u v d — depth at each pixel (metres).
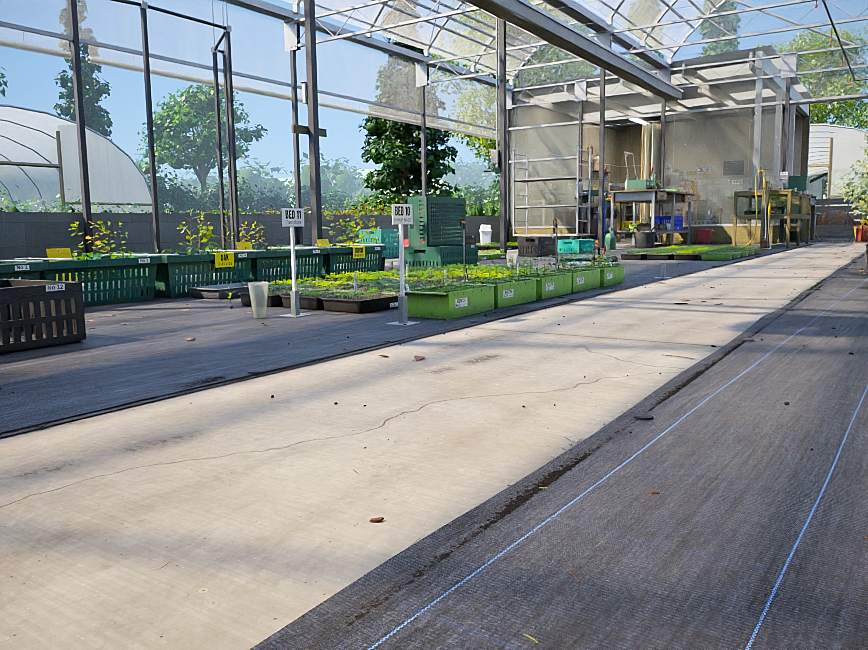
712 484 0.936
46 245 6.866
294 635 0.597
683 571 0.701
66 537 0.803
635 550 0.749
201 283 3.834
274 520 0.844
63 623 0.625
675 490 0.917
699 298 3.287
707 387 1.494
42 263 3.046
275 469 1.025
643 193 10.717
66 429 1.248
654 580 0.684
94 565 0.735
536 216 15.209
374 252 5.040
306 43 5.258
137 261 3.483
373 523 0.832
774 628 0.599
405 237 11.744
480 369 1.724
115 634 0.607
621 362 1.784
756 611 0.626
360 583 0.681
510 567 0.715
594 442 1.127
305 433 1.204
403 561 0.727
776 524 0.807
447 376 1.648
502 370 1.708
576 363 1.780
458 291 2.712
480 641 0.588
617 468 1.004
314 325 2.549
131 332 2.440
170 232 8.016
